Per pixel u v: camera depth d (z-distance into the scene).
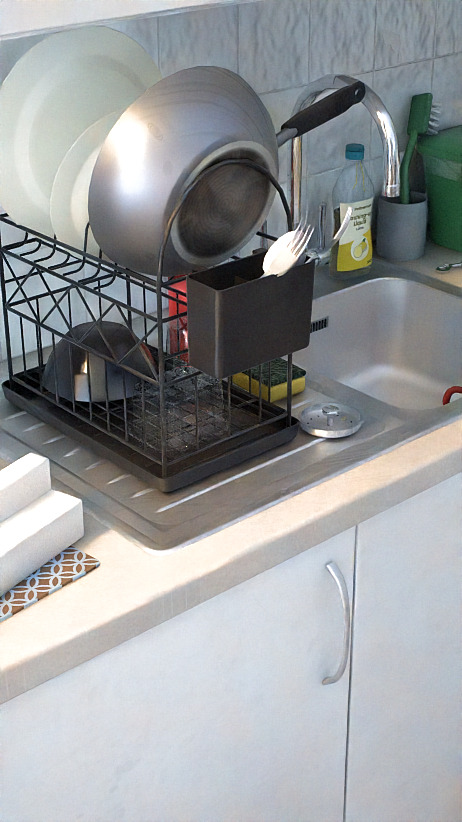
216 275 1.445
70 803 1.372
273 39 1.977
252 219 1.496
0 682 1.218
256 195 1.477
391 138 1.802
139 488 1.525
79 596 1.320
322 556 1.523
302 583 1.515
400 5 2.137
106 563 1.374
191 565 1.370
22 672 1.233
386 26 2.132
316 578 1.530
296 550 1.453
